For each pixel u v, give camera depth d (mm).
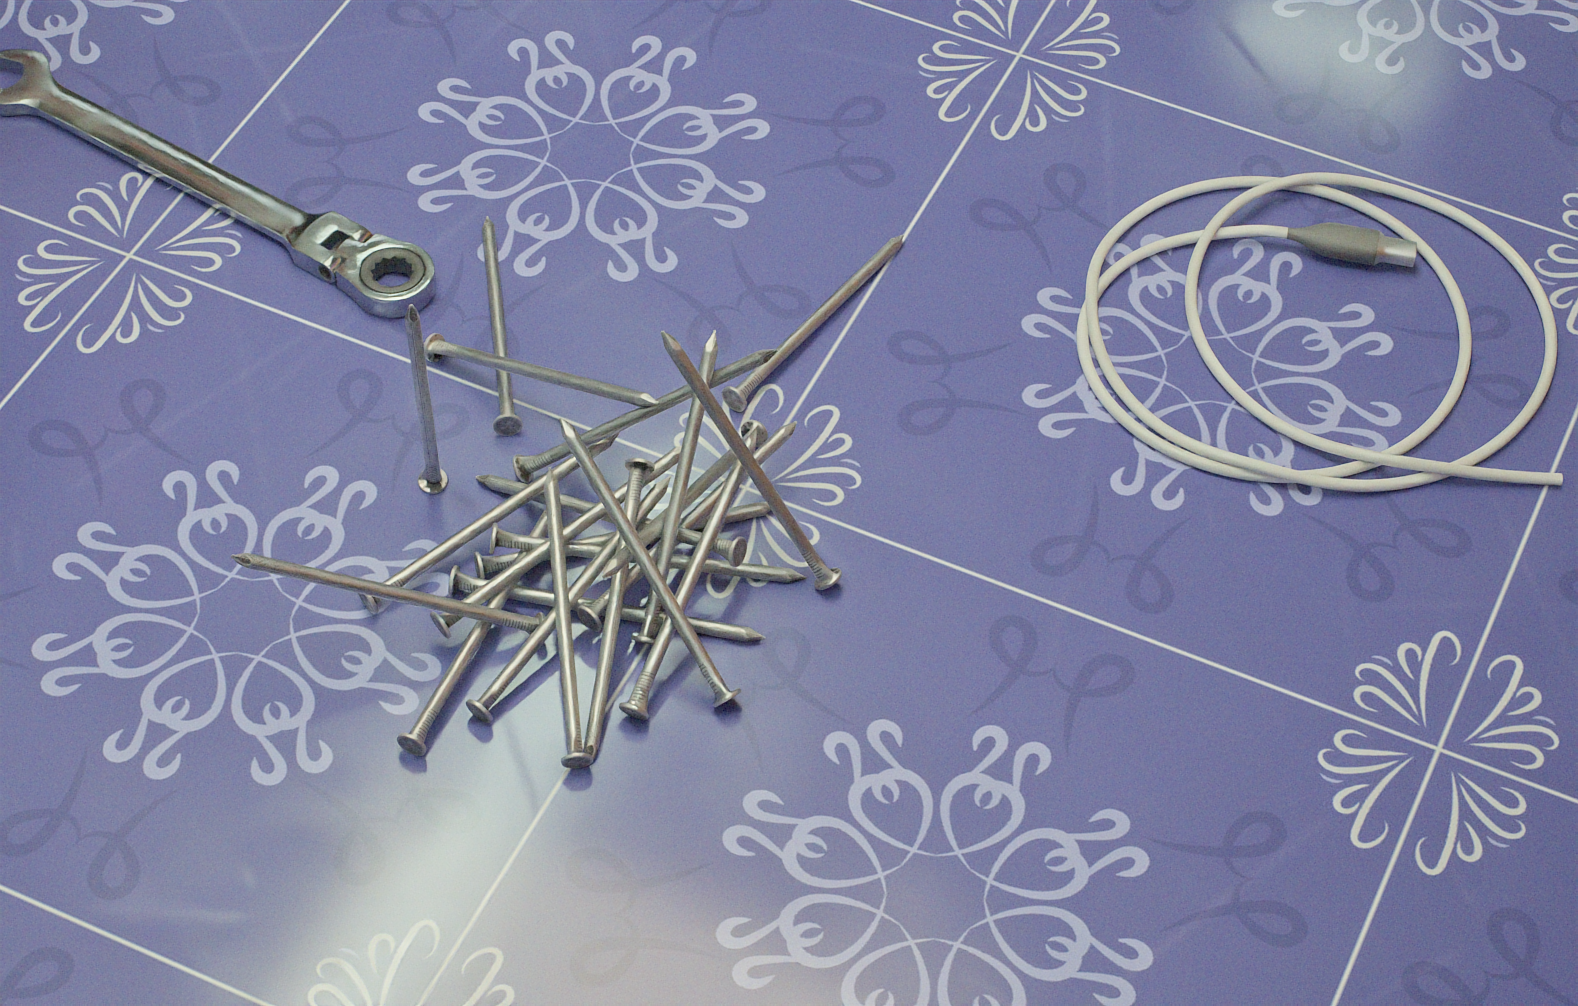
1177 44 1044
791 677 870
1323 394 944
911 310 962
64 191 985
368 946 810
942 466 921
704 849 832
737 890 824
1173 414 937
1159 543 905
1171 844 838
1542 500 920
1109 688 871
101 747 848
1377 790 851
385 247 961
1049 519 910
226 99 1014
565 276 967
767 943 814
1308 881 831
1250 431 934
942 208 991
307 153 999
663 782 846
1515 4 1062
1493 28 1054
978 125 1016
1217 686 872
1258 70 1037
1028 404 938
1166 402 940
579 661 871
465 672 868
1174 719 864
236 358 941
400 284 963
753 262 973
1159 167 1006
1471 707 870
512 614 869
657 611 872
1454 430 936
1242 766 855
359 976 804
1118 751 857
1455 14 1058
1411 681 875
